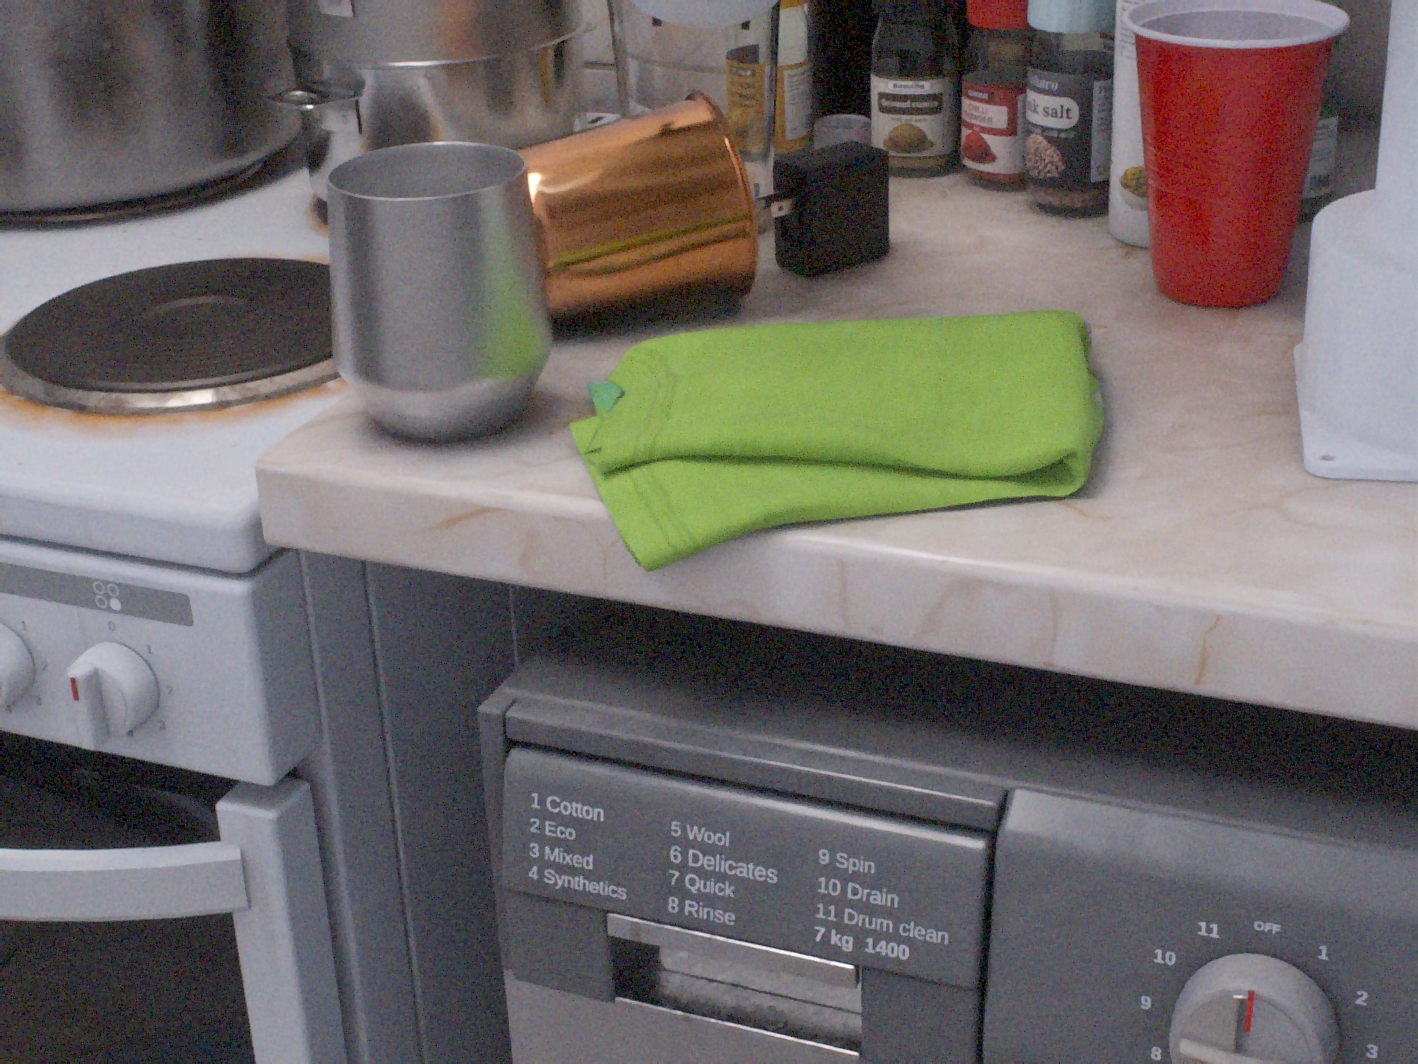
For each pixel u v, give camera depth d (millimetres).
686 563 834
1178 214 988
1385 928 740
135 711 951
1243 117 953
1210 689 769
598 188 973
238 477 942
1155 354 956
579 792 851
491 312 871
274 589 940
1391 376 828
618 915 856
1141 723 829
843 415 847
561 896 864
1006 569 784
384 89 1188
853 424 841
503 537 863
